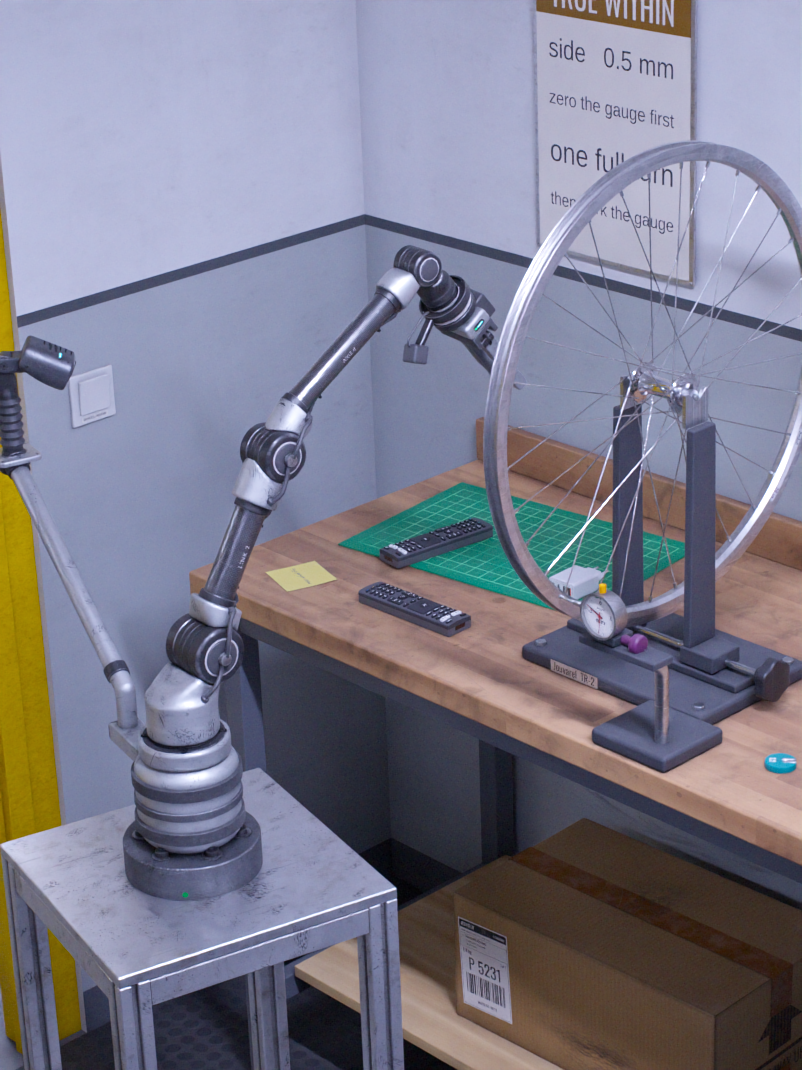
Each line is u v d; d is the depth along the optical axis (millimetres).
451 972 4090
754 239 3667
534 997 3834
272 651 4393
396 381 4339
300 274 4210
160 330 4038
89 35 3798
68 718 4116
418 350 3288
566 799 4331
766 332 3466
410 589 3751
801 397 3537
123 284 3964
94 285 3926
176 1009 4381
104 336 3964
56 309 3888
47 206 3827
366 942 3270
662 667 3149
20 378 3882
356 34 4158
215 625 3190
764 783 3180
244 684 3885
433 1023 3961
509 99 3947
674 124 3702
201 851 3245
